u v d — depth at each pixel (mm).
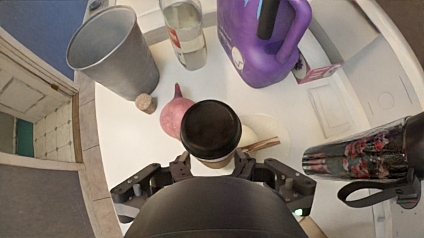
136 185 101
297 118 310
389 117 227
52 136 1284
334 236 241
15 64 659
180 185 56
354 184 144
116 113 328
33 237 440
